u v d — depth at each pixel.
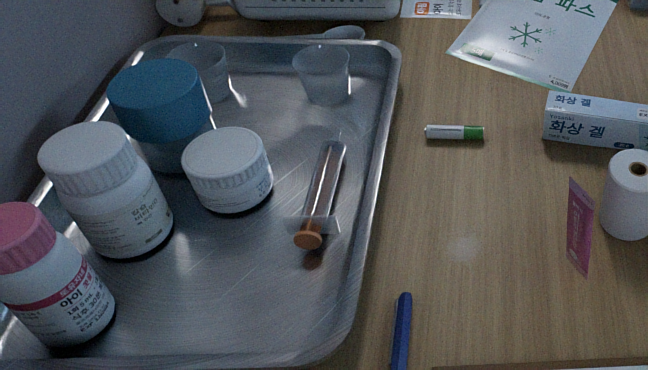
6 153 0.370
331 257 0.382
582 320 0.366
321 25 0.563
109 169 0.329
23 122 0.383
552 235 0.410
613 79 0.538
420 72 0.525
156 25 0.534
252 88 0.490
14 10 0.375
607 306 0.374
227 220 0.396
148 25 0.522
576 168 0.457
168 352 0.331
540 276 0.386
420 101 0.498
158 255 0.373
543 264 0.393
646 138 0.462
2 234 0.279
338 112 0.477
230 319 0.347
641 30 0.598
